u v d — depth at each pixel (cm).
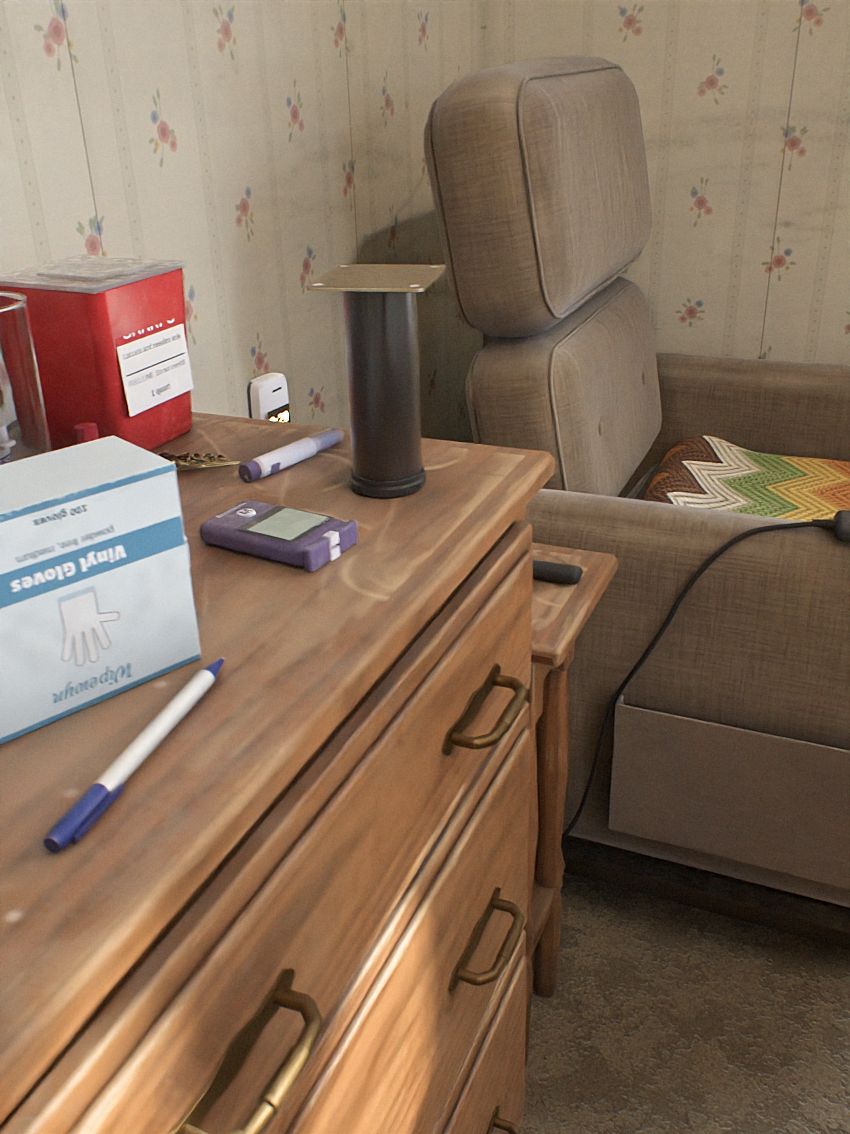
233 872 47.6
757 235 173.2
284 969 51.2
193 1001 43.9
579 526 119.8
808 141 164.9
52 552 48.3
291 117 128.0
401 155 156.6
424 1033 73.4
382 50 146.5
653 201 177.5
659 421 166.1
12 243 91.0
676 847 130.6
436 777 67.8
